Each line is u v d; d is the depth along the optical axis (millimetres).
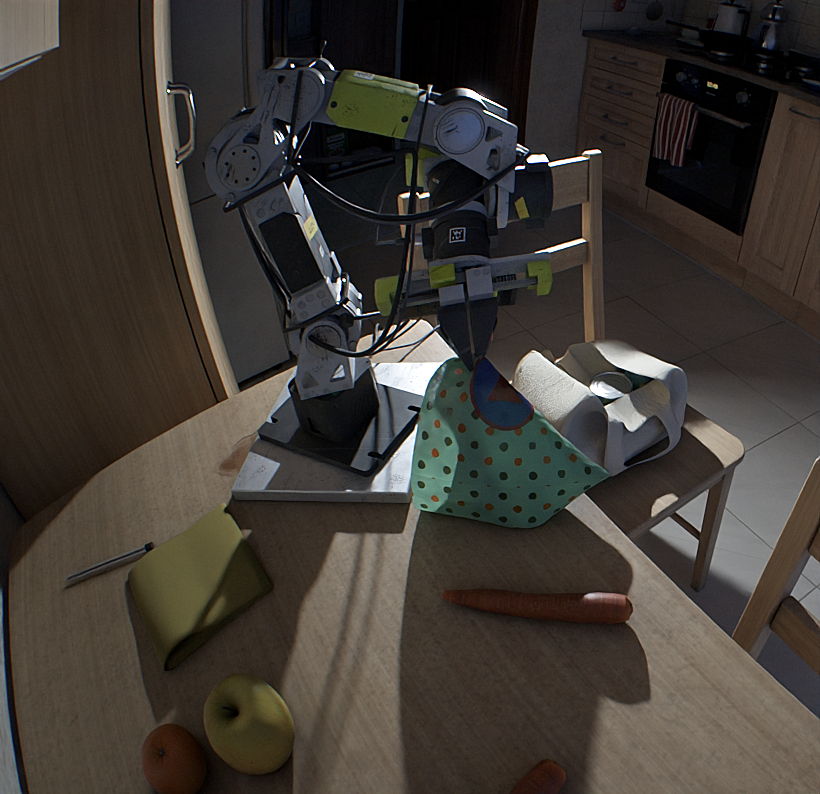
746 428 1922
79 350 395
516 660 485
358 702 416
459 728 431
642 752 462
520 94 2229
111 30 213
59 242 304
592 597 515
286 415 554
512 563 547
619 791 436
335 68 2171
